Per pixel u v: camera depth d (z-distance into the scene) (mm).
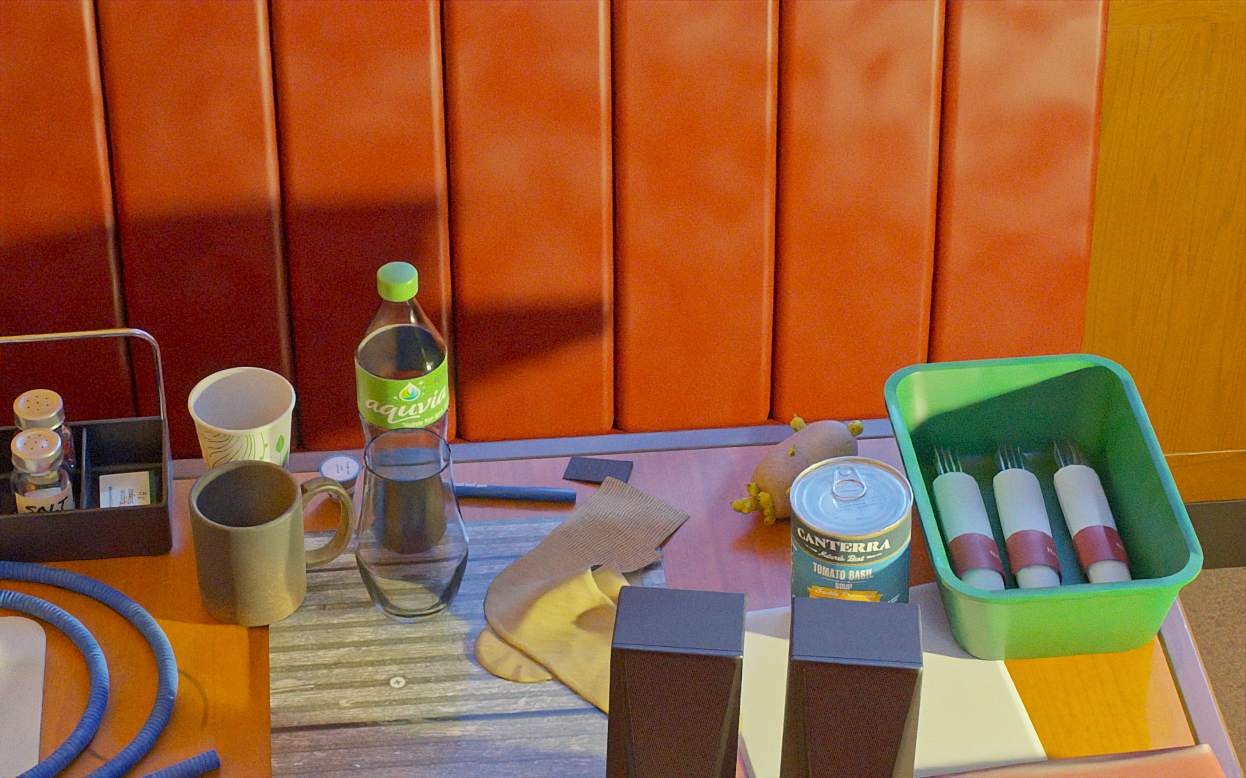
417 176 2785
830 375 2941
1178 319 3263
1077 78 2801
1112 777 2131
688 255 2851
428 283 2840
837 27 2753
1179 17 3029
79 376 2859
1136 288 3232
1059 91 2805
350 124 2754
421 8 2706
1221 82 3084
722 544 2373
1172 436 3362
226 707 2230
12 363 2844
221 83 2723
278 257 2815
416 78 2738
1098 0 2765
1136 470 2352
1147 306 3248
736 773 2179
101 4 2679
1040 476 2434
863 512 2231
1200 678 2256
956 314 2915
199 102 2730
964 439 2438
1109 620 2241
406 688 2242
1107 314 3250
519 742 2199
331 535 2375
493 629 2287
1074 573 2343
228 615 2286
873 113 2798
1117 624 2246
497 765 2181
